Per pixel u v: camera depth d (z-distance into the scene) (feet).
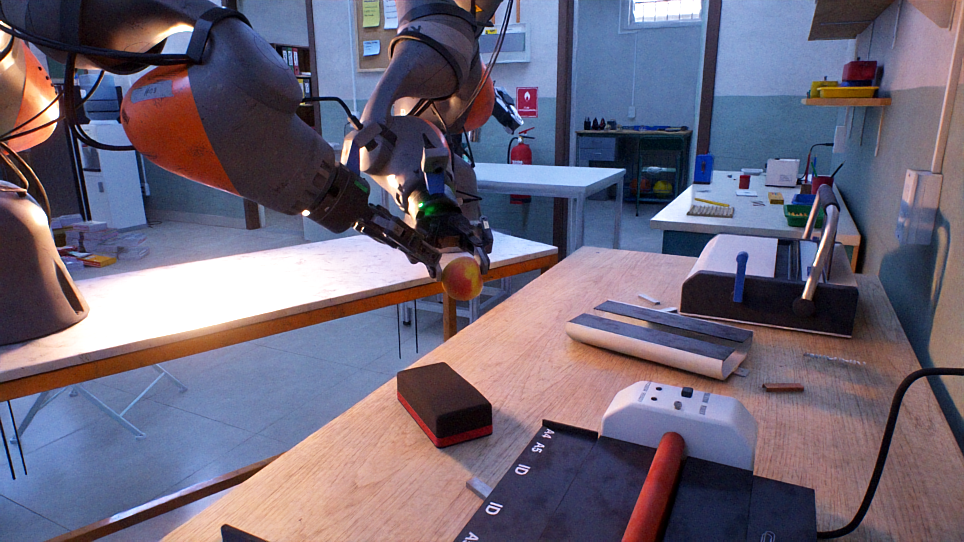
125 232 18.059
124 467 6.358
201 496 4.921
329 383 8.240
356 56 15.045
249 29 1.999
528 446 1.953
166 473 6.252
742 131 11.639
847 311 3.176
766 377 2.784
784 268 3.704
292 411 7.502
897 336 3.250
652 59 22.292
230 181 2.047
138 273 4.299
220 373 8.567
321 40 15.483
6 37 2.647
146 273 4.298
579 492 1.721
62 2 1.840
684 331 3.178
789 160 8.506
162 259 14.881
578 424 2.394
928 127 3.676
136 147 1.946
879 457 1.633
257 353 9.245
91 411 7.525
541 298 3.925
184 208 19.429
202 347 3.292
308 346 9.497
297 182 2.115
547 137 13.419
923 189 3.237
